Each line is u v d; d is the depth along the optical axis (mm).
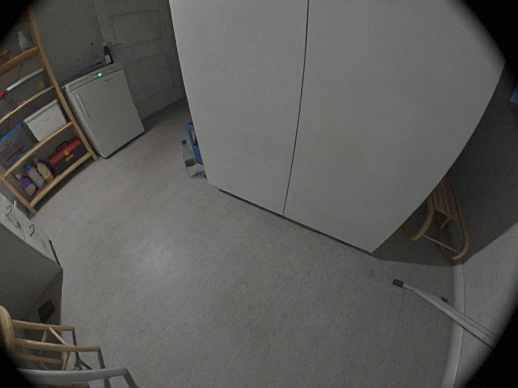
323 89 427
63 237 910
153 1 1295
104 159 1534
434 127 308
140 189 1200
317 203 740
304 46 367
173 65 2084
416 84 277
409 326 521
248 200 1006
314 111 488
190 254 866
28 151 895
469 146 742
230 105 630
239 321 648
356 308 636
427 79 252
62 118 1093
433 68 227
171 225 987
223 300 712
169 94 2277
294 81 454
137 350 532
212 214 1032
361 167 521
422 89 275
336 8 258
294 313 658
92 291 692
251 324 638
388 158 446
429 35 184
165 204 1095
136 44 1501
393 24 218
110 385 391
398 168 444
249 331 618
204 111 716
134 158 1484
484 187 556
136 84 1785
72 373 232
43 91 804
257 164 776
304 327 613
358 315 613
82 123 1240
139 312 653
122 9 1094
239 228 964
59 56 928
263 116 594
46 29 649
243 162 814
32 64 727
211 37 458
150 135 1765
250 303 700
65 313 577
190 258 851
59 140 1328
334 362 494
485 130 563
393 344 487
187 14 419
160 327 617
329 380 445
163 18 1547
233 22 394
